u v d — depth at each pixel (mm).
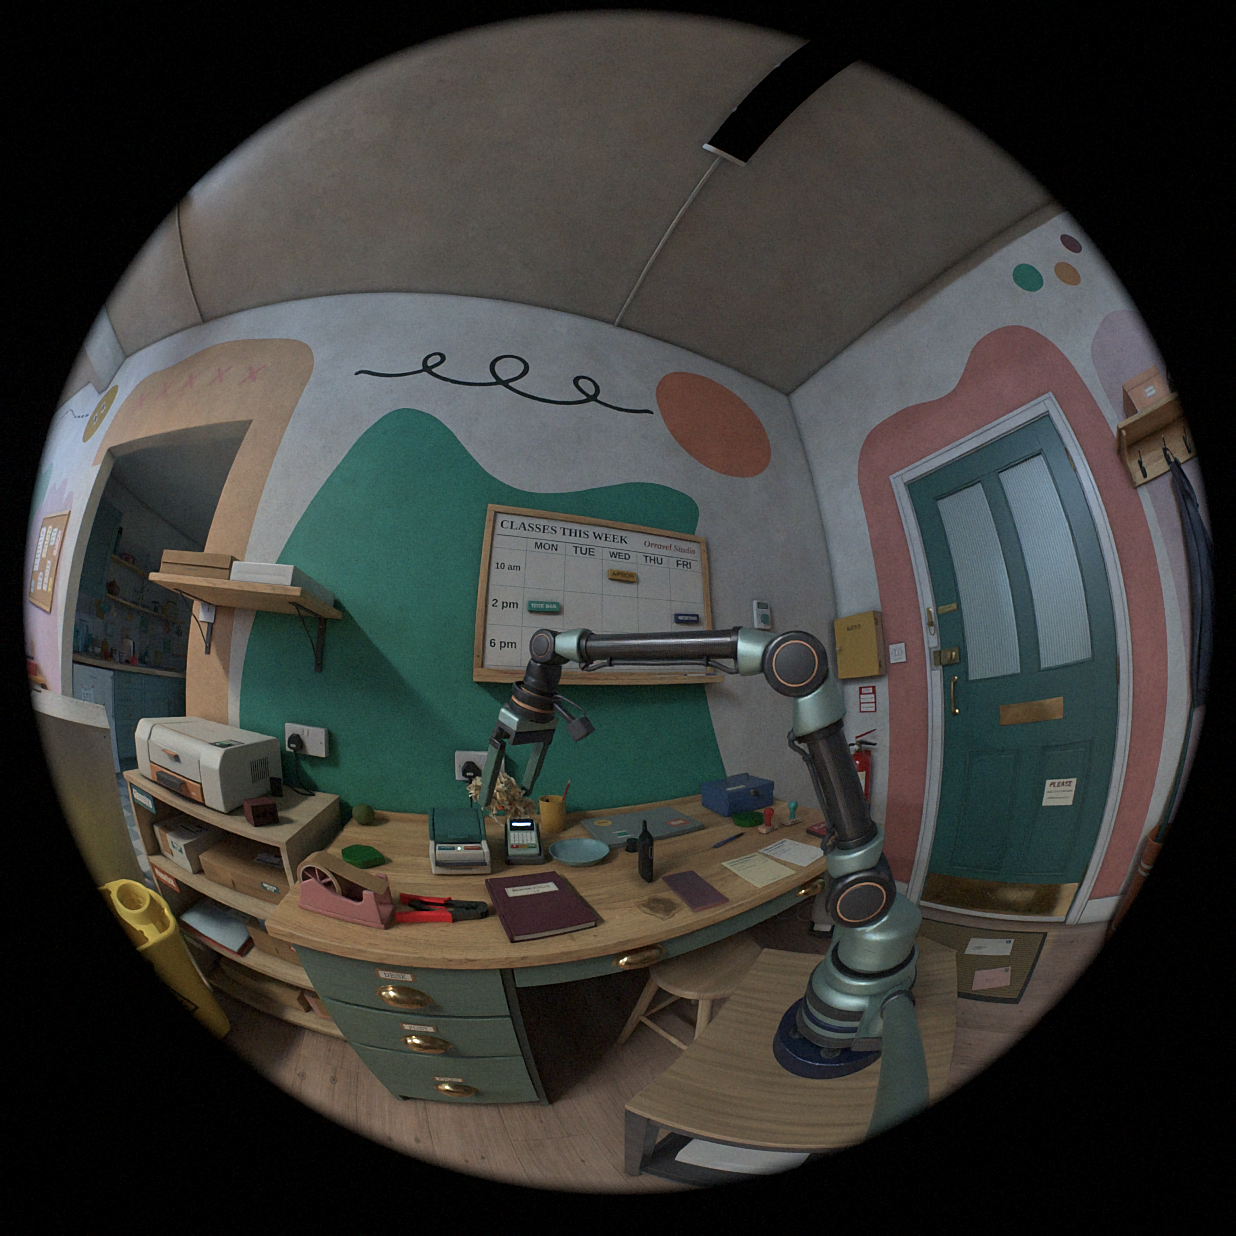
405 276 1103
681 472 1515
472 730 1003
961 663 1056
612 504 1349
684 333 1662
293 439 917
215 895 254
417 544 1053
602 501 1336
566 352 1448
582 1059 439
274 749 681
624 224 1009
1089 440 406
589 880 640
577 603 1203
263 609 775
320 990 202
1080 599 553
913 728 1225
